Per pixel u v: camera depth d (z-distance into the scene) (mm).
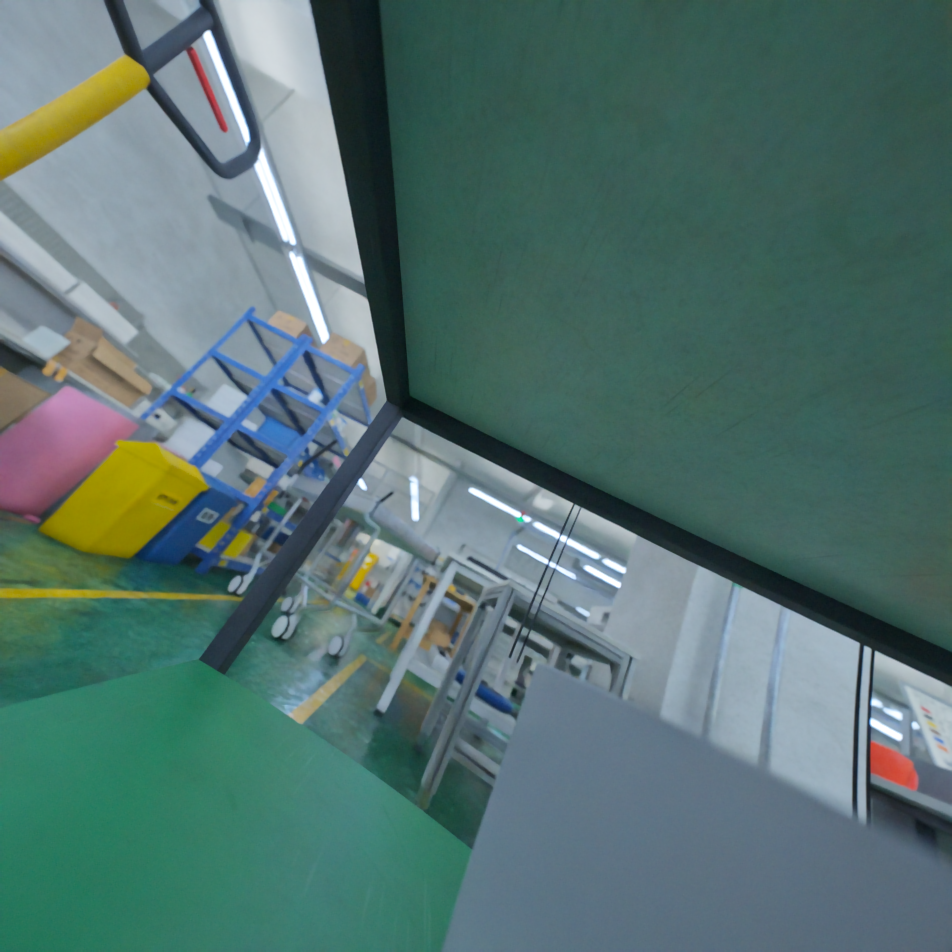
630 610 1619
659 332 365
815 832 97
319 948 271
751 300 313
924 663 592
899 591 535
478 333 479
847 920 89
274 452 2833
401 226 407
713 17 224
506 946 188
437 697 1506
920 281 271
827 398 353
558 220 326
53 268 3291
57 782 282
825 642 1307
